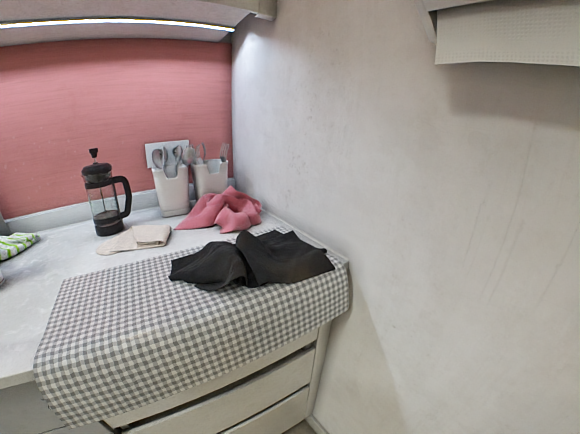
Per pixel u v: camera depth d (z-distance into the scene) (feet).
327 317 1.428
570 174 0.490
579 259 0.495
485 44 0.474
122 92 1.900
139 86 1.977
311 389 2.206
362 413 1.713
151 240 1.627
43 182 1.696
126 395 0.774
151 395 0.844
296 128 1.720
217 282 1.275
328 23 1.194
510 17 0.389
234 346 1.070
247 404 1.623
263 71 1.918
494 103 0.655
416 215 1.076
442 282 1.008
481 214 0.804
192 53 2.144
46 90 1.439
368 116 1.176
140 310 1.011
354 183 1.377
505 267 0.743
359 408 1.739
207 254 1.419
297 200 1.913
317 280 1.369
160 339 0.890
